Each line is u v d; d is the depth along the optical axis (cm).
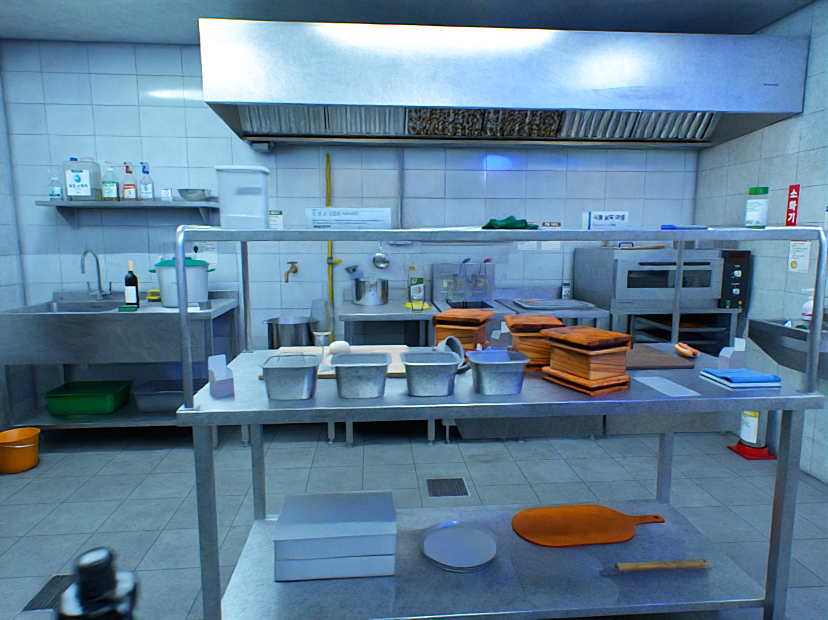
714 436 355.2
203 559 147.2
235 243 378.8
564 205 393.8
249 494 275.8
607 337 153.3
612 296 337.7
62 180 364.0
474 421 169.1
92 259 372.6
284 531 177.5
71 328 313.6
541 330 165.9
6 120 355.9
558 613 163.0
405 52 280.2
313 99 279.7
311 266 385.3
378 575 178.0
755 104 298.8
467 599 167.2
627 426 173.5
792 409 152.0
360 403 144.9
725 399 149.8
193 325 319.0
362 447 336.2
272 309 387.3
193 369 388.7
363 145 374.4
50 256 370.2
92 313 312.8
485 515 216.9
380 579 176.8
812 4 294.8
